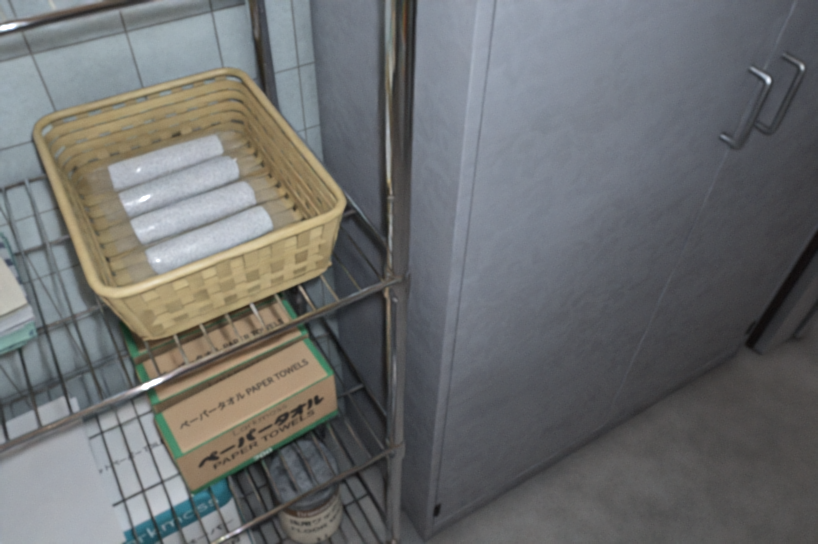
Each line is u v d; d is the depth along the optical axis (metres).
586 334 1.113
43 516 0.883
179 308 0.624
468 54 0.585
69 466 0.930
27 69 0.731
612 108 0.739
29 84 0.742
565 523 1.410
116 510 0.951
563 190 0.794
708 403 1.614
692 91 0.801
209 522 1.034
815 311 1.659
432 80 0.655
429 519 1.299
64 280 0.931
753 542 1.391
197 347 0.947
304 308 1.196
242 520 1.106
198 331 0.971
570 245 0.889
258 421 0.890
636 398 1.497
